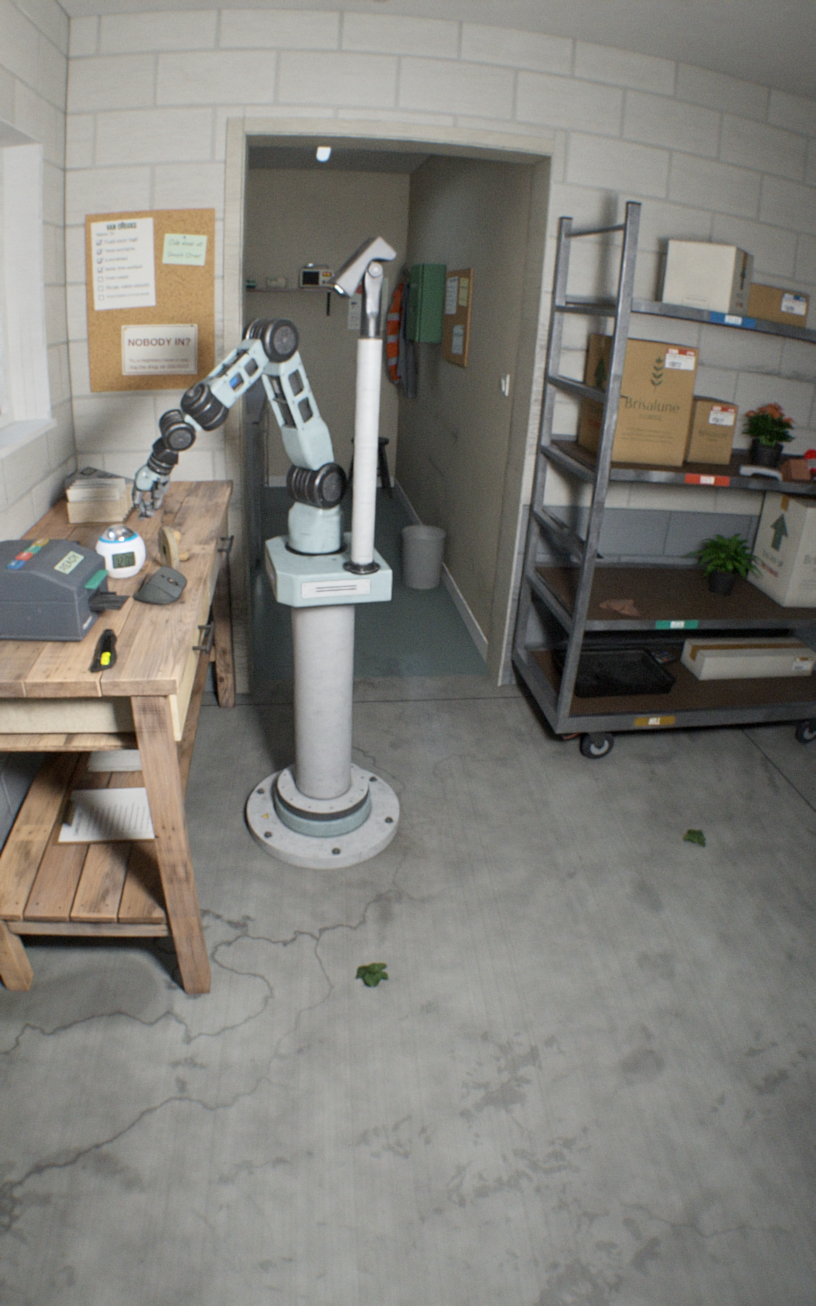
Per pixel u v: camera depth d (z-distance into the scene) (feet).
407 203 16.595
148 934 5.143
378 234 16.886
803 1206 3.791
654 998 5.552
